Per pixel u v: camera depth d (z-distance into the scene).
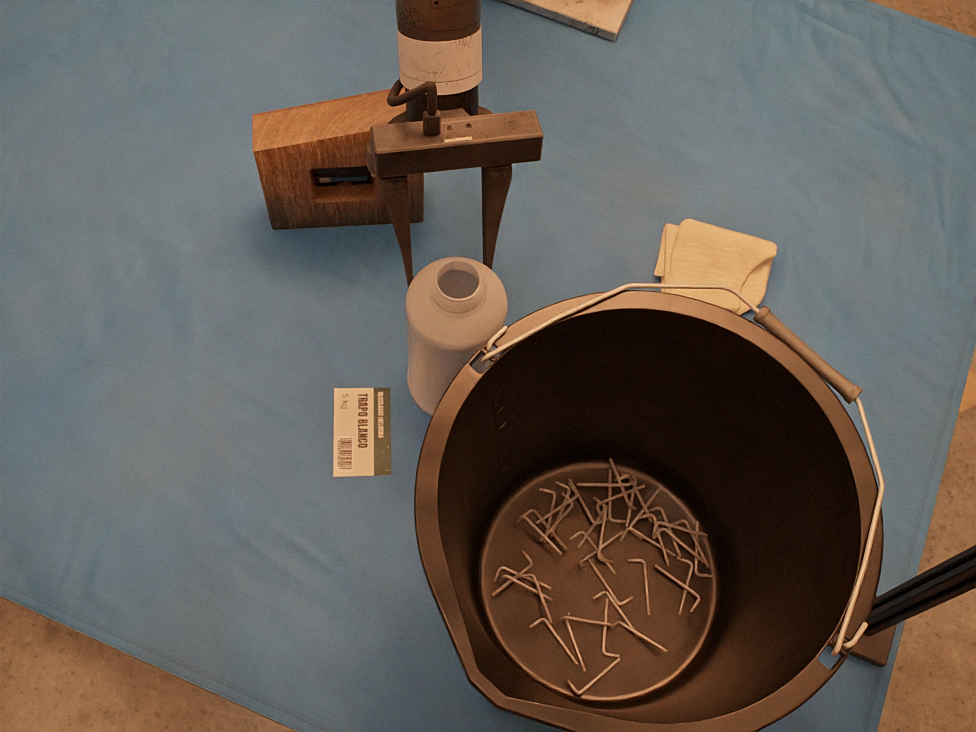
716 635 0.988
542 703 0.728
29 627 1.730
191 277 1.135
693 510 1.040
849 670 1.007
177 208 1.165
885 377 1.123
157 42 1.248
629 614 1.002
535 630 0.993
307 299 1.130
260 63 1.243
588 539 1.025
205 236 1.154
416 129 0.806
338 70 1.243
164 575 1.015
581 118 1.232
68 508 1.035
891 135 1.240
